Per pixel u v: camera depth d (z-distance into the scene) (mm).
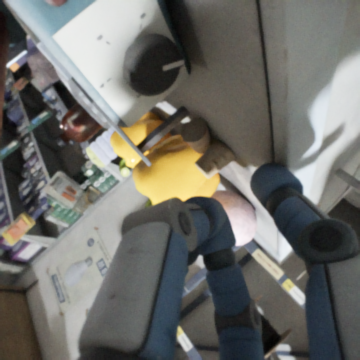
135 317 52
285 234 107
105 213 2036
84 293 1767
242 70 106
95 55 94
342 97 145
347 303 67
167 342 53
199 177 252
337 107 150
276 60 80
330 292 72
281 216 111
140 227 81
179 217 87
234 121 158
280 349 1204
